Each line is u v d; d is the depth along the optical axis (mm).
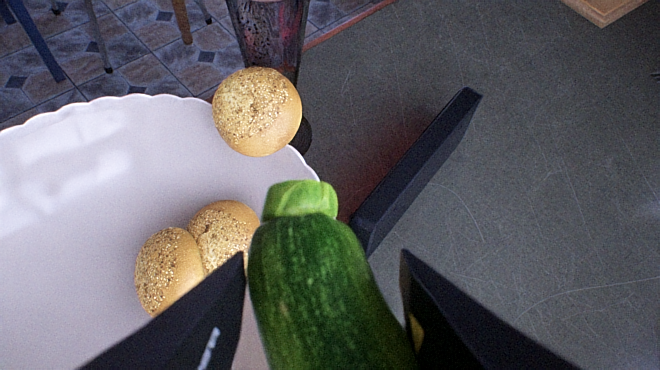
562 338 418
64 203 408
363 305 112
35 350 358
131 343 83
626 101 578
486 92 573
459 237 465
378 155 513
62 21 1899
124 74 1768
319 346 106
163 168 428
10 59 1773
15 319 365
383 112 546
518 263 454
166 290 343
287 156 392
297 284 111
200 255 371
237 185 419
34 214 396
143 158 425
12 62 1766
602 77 598
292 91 378
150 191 428
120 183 423
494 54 609
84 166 414
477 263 451
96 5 1962
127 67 1788
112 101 408
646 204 499
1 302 366
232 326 110
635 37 643
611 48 628
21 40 1829
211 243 370
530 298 436
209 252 369
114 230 418
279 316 111
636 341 421
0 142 381
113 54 1819
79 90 1714
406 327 117
